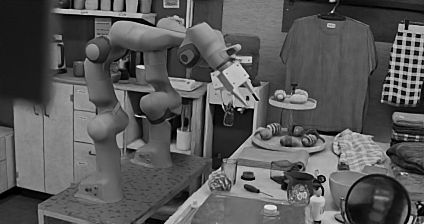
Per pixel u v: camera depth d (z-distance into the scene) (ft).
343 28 10.082
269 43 11.414
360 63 10.128
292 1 11.088
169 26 8.382
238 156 8.274
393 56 9.940
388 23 10.627
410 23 10.500
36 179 12.042
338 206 6.747
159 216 10.480
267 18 11.320
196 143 10.942
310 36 10.296
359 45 10.070
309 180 6.581
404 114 9.402
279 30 11.299
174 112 12.317
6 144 11.890
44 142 11.771
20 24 0.283
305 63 10.434
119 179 7.755
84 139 11.451
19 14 0.282
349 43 10.113
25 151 11.976
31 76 0.286
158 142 9.211
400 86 10.017
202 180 11.261
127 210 7.460
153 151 9.214
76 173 11.684
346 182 7.027
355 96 10.256
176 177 8.877
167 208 11.598
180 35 7.069
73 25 12.598
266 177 7.775
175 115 12.325
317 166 8.384
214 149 11.528
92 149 11.442
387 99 10.101
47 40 0.281
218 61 6.503
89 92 7.452
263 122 11.428
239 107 11.189
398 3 10.390
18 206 11.909
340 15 10.076
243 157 8.229
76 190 7.945
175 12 11.822
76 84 11.288
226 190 6.931
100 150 7.516
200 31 6.482
